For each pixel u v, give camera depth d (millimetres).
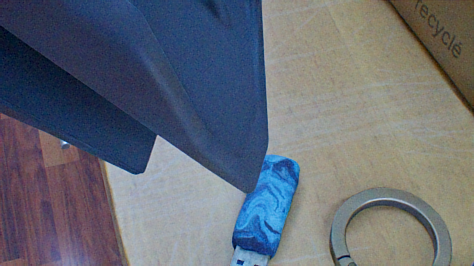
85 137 152
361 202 262
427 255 257
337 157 279
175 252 255
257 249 248
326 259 255
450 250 252
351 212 259
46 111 144
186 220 262
